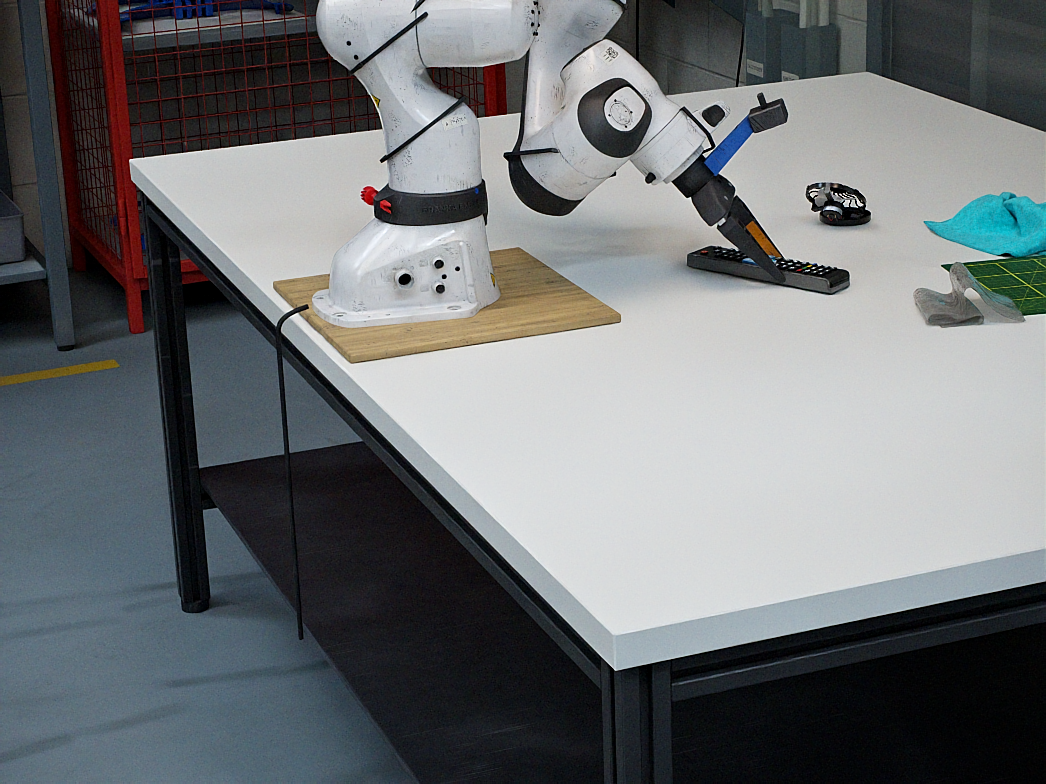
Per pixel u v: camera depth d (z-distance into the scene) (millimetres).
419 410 2366
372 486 3595
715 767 2691
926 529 2017
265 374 4887
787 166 3313
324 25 2584
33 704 3437
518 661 2980
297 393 4760
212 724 3352
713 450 2223
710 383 2413
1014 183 3169
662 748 1900
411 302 2638
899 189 3162
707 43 5522
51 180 4967
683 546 2001
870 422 2281
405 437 2316
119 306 5412
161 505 4188
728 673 1902
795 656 1926
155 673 3522
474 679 2935
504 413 2348
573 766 2706
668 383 2418
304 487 3602
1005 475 2132
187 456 3643
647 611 1875
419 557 3319
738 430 2274
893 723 2778
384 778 3178
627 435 2272
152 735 3327
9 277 5044
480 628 3081
